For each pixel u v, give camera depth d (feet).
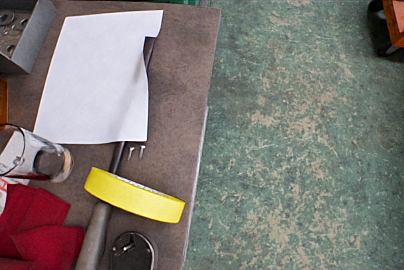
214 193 3.765
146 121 1.150
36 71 1.308
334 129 4.110
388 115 4.207
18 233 0.961
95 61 1.321
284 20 4.919
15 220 1.018
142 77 1.211
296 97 4.310
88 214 1.052
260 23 4.875
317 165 3.901
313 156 3.952
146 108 1.163
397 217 3.589
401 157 3.932
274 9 5.024
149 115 1.213
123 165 1.131
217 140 4.045
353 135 4.073
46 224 1.020
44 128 1.188
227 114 4.195
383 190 3.741
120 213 1.057
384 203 3.668
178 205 0.815
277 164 3.912
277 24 4.876
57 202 1.055
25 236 0.956
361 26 4.935
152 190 1.018
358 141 4.036
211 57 1.326
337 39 4.784
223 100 4.281
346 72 4.509
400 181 3.788
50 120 1.203
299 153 3.971
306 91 4.353
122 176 1.113
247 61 4.551
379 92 4.371
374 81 4.454
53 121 1.201
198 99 1.242
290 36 4.774
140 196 0.716
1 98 1.201
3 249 0.984
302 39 4.755
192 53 1.335
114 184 0.716
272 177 3.843
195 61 1.317
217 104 4.256
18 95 1.256
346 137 4.061
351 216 3.611
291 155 3.960
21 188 1.026
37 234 0.970
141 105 1.169
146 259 0.928
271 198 3.734
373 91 4.377
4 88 1.244
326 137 4.062
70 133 1.179
